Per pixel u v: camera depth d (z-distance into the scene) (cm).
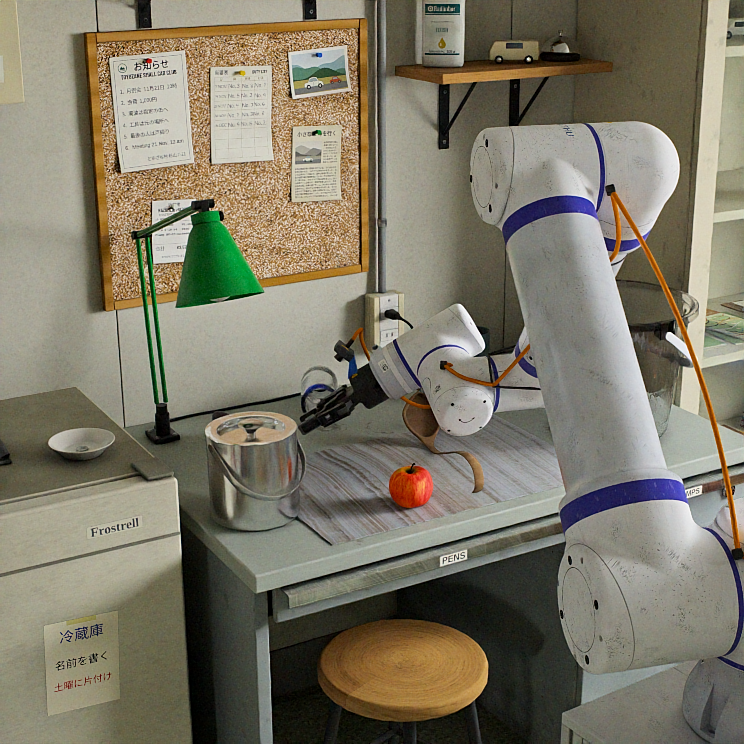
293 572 207.7
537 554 254.7
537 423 264.1
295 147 264.5
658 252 280.5
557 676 255.7
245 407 273.8
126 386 262.4
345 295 281.6
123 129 246.0
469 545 221.7
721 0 257.5
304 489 234.3
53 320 251.0
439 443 254.0
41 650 206.6
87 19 238.2
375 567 214.5
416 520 222.1
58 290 249.9
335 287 279.8
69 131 242.4
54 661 208.3
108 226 249.9
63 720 212.1
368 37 267.2
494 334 304.3
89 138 244.6
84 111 242.7
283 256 270.2
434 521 222.1
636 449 163.7
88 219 248.9
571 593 162.4
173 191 254.4
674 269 277.1
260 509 217.4
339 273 277.2
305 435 258.9
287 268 271.4
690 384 282.8
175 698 221.6
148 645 216.1
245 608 212.7
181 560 215.4
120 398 262.5
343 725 291.8
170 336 264.1
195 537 227.6
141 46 243.2
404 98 275.3
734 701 164.8
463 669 230.9
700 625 155.9
